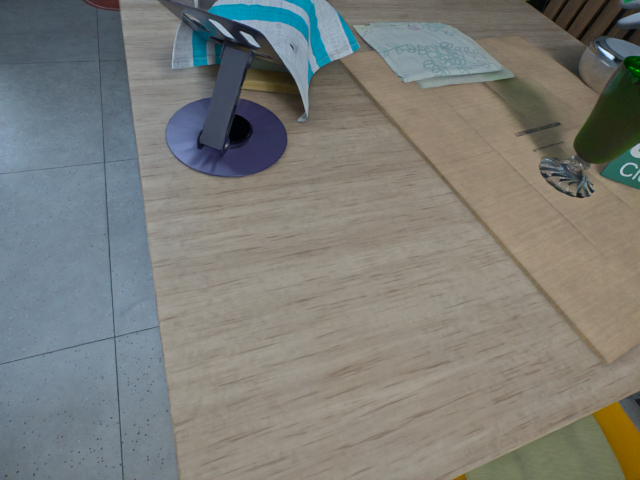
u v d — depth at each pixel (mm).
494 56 549
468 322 281
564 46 623
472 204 353
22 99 1395
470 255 321
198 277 270
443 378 253
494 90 489
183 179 322
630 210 384
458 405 243
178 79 405
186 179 323
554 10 1077
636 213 383
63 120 1362
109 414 838
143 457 800
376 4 605
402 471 216
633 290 320
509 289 305
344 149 378
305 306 269
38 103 1395
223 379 231
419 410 238
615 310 304
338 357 250
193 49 347
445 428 233
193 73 416
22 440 786
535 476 481
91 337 930
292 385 235
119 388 872
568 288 310
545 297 306
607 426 537
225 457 207
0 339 895
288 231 306
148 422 840
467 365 261
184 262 275
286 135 373
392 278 294
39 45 1608
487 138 421
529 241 336
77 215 1133
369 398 237
